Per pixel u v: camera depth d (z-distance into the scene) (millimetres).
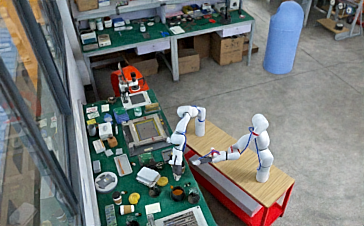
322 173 3304
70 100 2541
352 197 3068
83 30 4399
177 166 2196
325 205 3012
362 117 3942
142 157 2525
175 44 4265
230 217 2955
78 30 4112
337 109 4079
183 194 2238
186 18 4569
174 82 4687
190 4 4789
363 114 3984
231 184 2948
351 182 3202
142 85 3549
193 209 2182
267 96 4348
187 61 4735
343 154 3492
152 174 2363
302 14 4204
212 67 4975
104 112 3056
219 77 4752
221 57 4897
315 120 3935
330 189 3148
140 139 2674
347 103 4163
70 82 2887
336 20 6021
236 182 2555
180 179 2401
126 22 4492
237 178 2585
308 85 4505
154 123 2823
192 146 2882
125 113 3002
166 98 4405
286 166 3394
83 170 2195
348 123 3869
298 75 4708
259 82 4611
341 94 4315
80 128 2701
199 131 2930
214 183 3024
